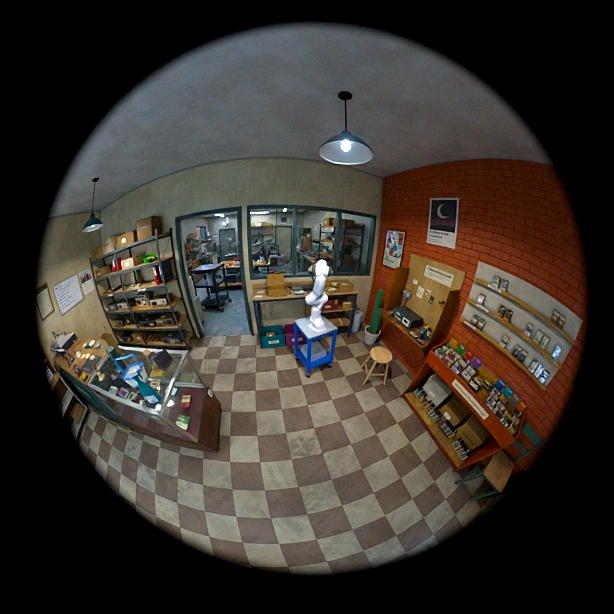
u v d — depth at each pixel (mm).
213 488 432
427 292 1603
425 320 1647
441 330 1322
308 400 1568
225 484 519
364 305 2997
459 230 1048
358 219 2995
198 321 2278
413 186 1472
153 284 1503
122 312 1312
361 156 720
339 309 2433
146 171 734
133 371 366
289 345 2454
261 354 2221
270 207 1854
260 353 2238
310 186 1856
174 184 1243
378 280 2627
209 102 299
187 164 1106
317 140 1132
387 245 2270
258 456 886
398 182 1704
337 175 1853
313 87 358
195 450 729
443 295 1369
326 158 771
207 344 2244
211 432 854
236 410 1321
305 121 786
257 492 533
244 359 2081
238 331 2689
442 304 1388
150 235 1200
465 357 973
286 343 2423
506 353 550
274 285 2175
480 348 884
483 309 844
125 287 1354
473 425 610
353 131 890
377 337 2447
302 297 2148
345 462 876
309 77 260
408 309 1839
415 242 1711
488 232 721
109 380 436
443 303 1371
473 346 972
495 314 714
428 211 1382
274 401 1518
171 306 1635
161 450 517
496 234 640
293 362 2129
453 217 1069
